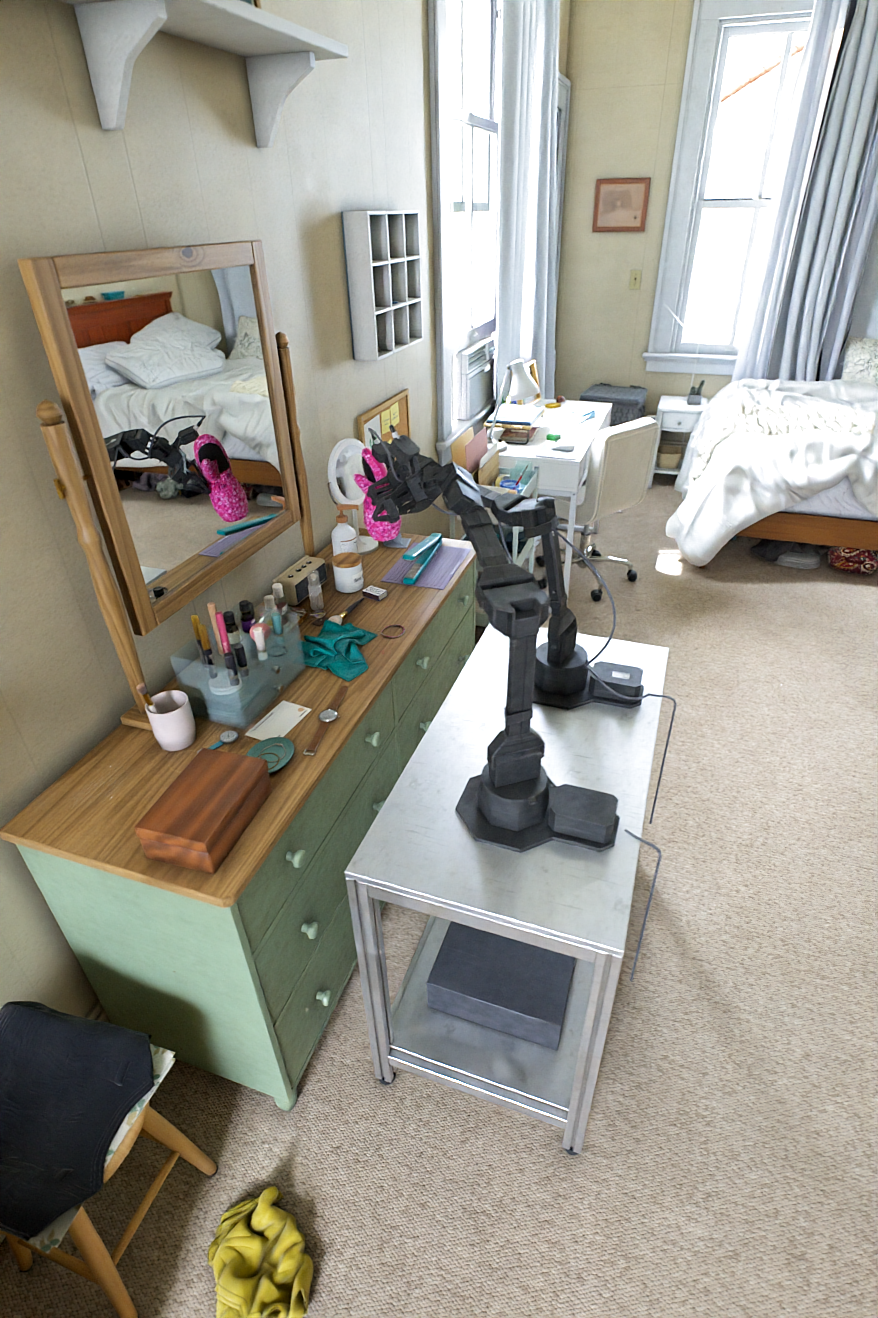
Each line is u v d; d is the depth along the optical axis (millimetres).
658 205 4380
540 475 3066
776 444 3364
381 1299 1278
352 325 2131
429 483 1267
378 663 1603
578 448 3121
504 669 1700
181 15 1164
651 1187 1418
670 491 4865
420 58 2287
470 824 1263
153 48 1254
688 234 4410
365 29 1932
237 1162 1468
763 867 2100
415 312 2444
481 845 1232
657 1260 1319
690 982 1793
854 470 3234
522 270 3516
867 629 3258
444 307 2784
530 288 3719
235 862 1118
